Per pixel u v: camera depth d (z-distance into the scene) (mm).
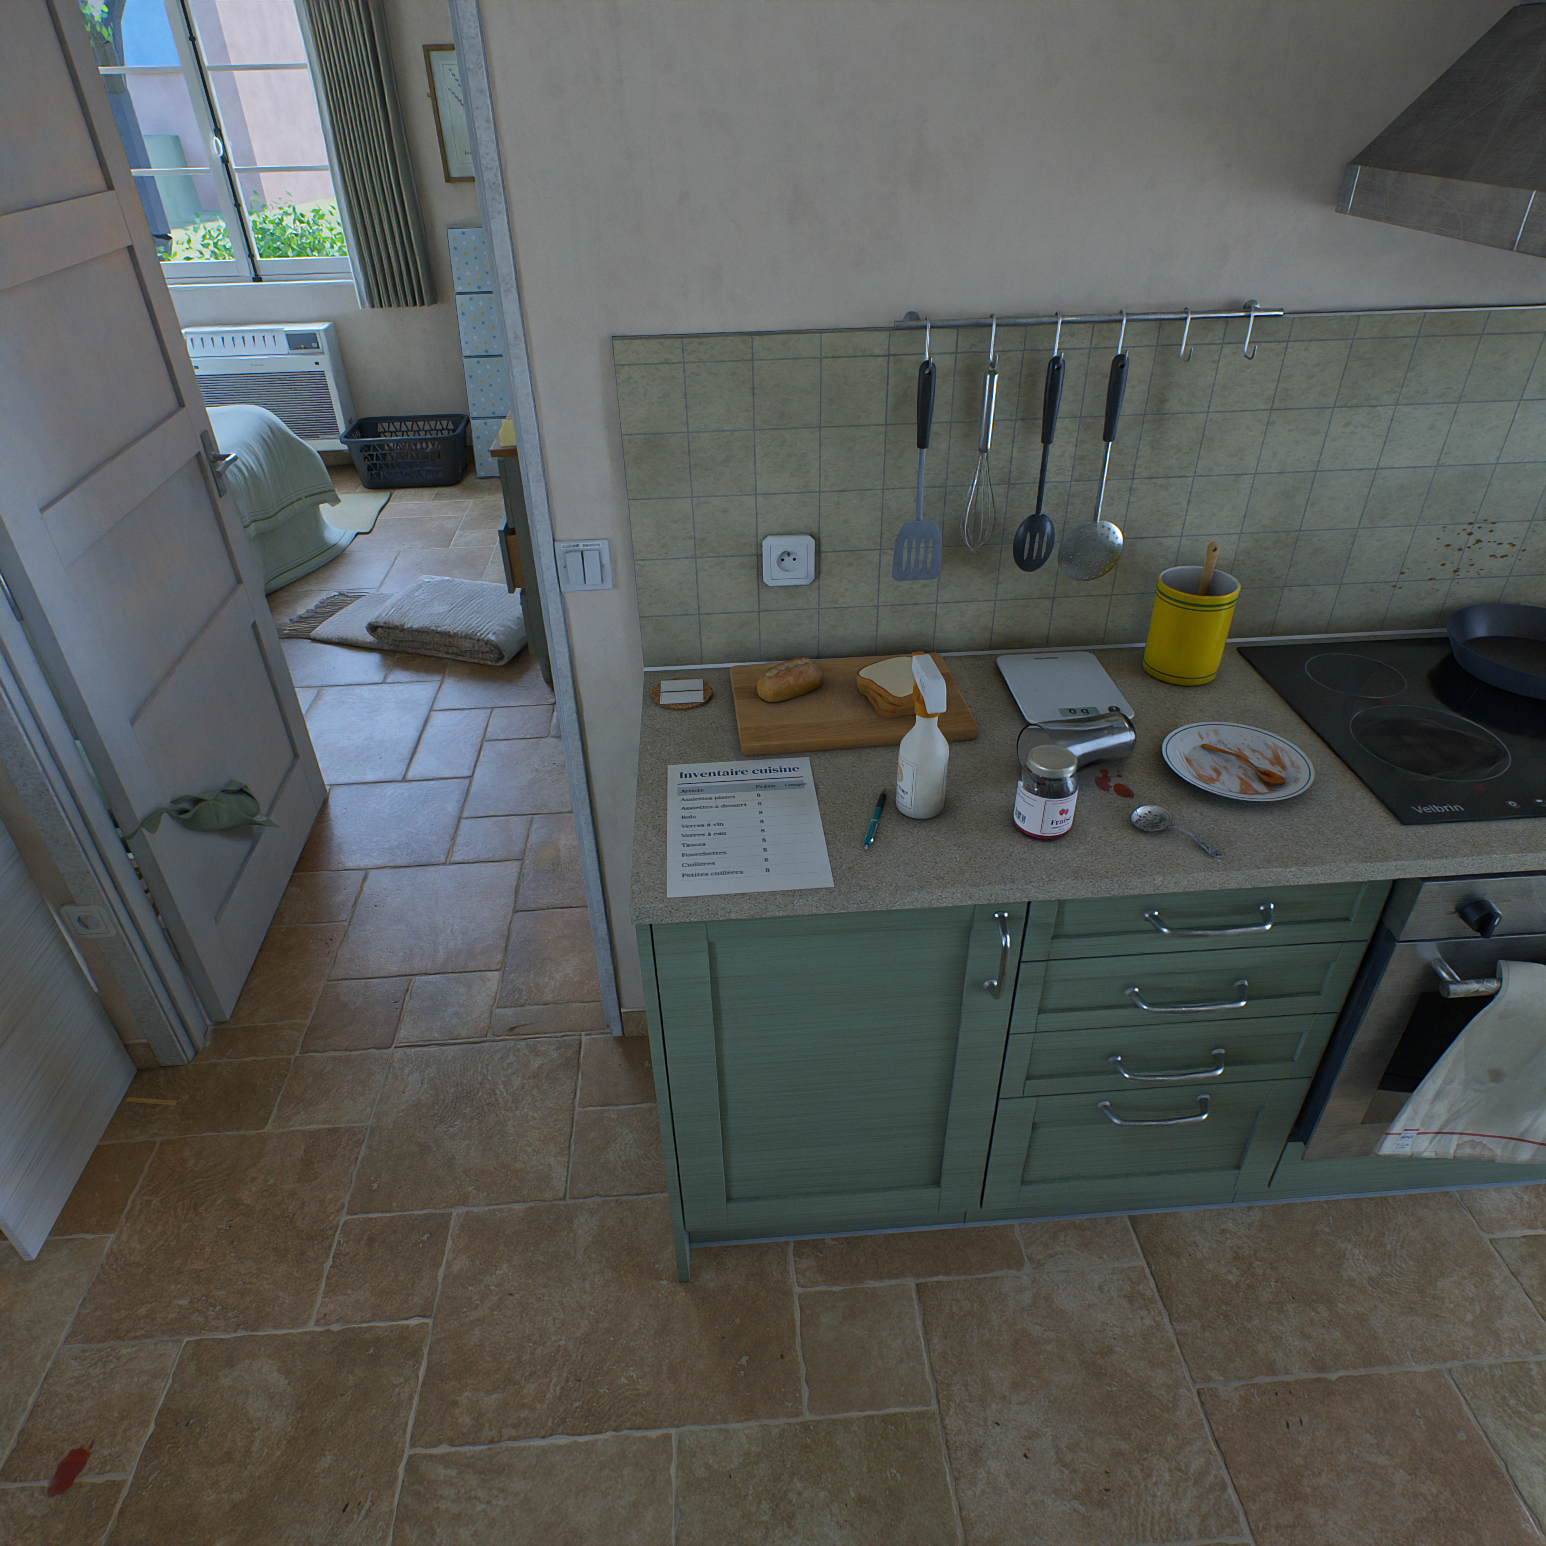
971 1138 1650
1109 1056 1574
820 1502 1541
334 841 2892
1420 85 1385
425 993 2408
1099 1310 1770
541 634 3508
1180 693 1684
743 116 1351
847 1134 1635
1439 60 1370
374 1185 1994
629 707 1833
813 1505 1538
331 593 4276
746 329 1497
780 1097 1574
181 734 2246
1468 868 1340
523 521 3286
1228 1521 1512
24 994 1892
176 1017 2203
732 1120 1596
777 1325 1759
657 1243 1885
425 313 5290
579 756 1873
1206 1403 1644
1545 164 1120
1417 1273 1813
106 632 1982
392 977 2454
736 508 1634
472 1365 1713
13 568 1724
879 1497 1545
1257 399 1595
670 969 1397
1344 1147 1662
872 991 1459
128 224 2152
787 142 1371
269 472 4249
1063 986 1481
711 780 1501
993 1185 1725
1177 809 1425
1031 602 1762
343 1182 2001
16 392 1761
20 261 1776
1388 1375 1674
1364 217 1389
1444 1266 1823
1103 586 1754
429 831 2922
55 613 1801
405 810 3008
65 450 1891
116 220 2106
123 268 2146
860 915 1367
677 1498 1549
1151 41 1336
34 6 1897
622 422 1548
